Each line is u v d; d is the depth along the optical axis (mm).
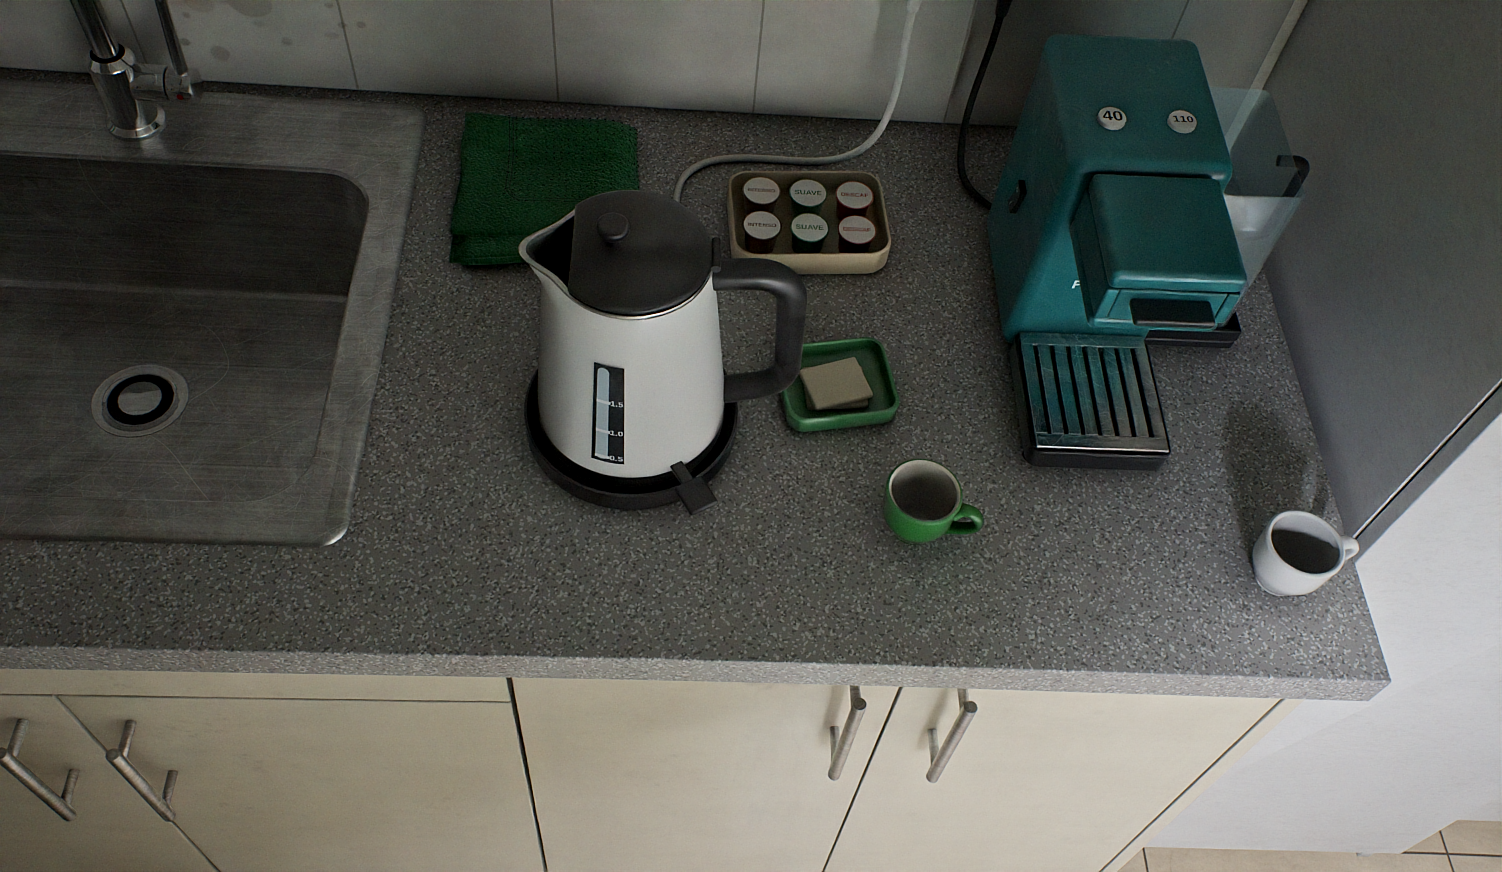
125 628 962
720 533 1044
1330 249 1162
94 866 1536
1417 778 1547
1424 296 1016
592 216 928
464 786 1325
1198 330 979
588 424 987
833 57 1265
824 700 1147
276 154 1239
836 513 1063
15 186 1246
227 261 1325
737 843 1494
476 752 1245
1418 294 1024
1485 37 957
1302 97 1225
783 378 1032
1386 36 1086
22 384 1276
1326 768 1519
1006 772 1301
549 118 1299
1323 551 1036
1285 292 1242
